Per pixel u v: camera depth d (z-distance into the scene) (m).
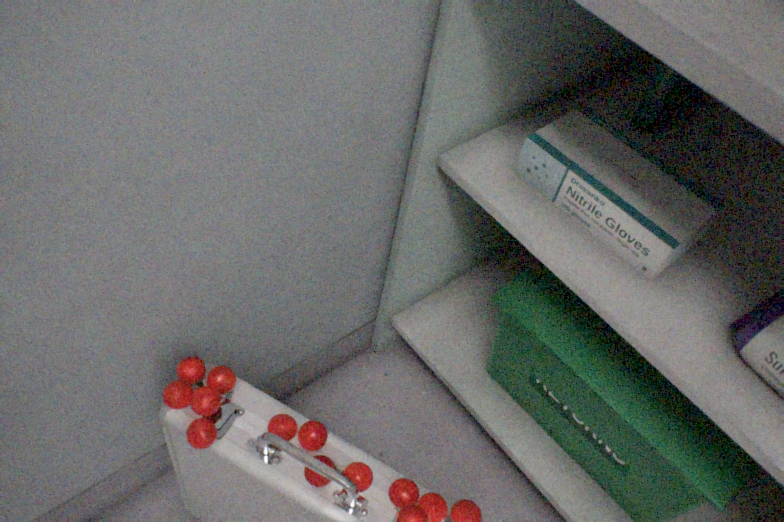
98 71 0.579
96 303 0.776
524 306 1.067
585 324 1.061
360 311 1.244
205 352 0.999
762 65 0.535
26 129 0.573
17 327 0.723
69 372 0.830
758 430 0.779
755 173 1.056
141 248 0.761
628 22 0.591
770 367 0.796
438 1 0.795
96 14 0.543
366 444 1.258
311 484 0.807
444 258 1.262
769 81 0.524
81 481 1.026
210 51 0.638
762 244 0.963
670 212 0.884
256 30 0.656
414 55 0.835
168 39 0.601
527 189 0.970
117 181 0.674
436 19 0.815
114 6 0.548
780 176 1.059
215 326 0.968
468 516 0.787
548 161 0.929
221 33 0.632
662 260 0.864
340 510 0.810
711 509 1.141
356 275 1.137
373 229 1.067
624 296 0.874
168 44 0.604
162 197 0.728
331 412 1.288
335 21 0.713
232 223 0.834
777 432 0.781
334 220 0.977
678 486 0.971
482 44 0.869
